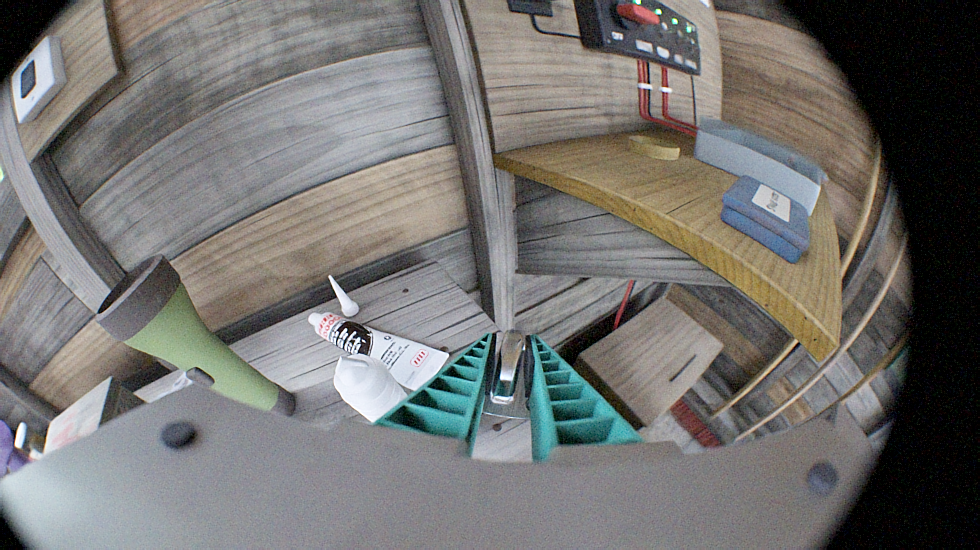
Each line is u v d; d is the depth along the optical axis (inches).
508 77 8.65
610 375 25.91
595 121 11.33
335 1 5.80
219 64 6.02
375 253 15.02
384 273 15.77
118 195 6.98
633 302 35.47
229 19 4.66
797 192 3.91
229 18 4.62
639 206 6.11
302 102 8.58
